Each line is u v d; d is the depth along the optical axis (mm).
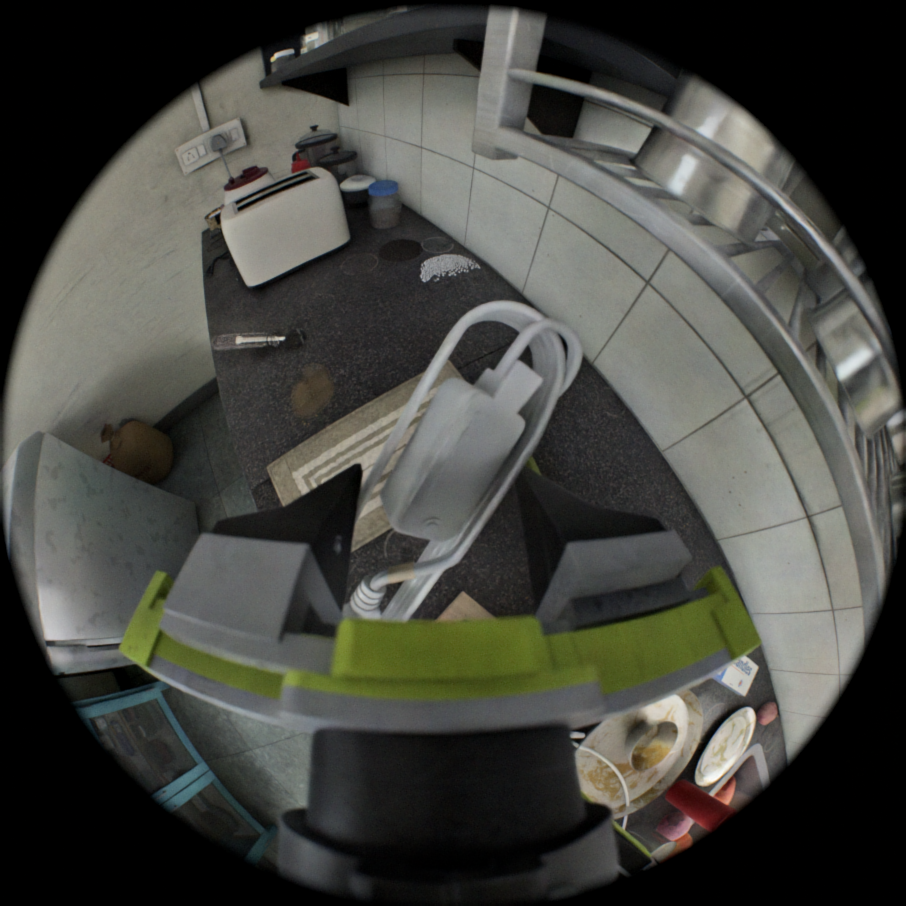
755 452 289
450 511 116
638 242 294
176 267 700
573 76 144
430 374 112
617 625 65
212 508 1147
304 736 847
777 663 294
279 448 421
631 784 256
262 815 593
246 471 405
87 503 467
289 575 64
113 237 394
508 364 111
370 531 390
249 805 606
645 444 464
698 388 340
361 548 384
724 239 191
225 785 631
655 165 71
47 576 237
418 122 410
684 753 264
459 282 558
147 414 1074
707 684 322
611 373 482
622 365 451
